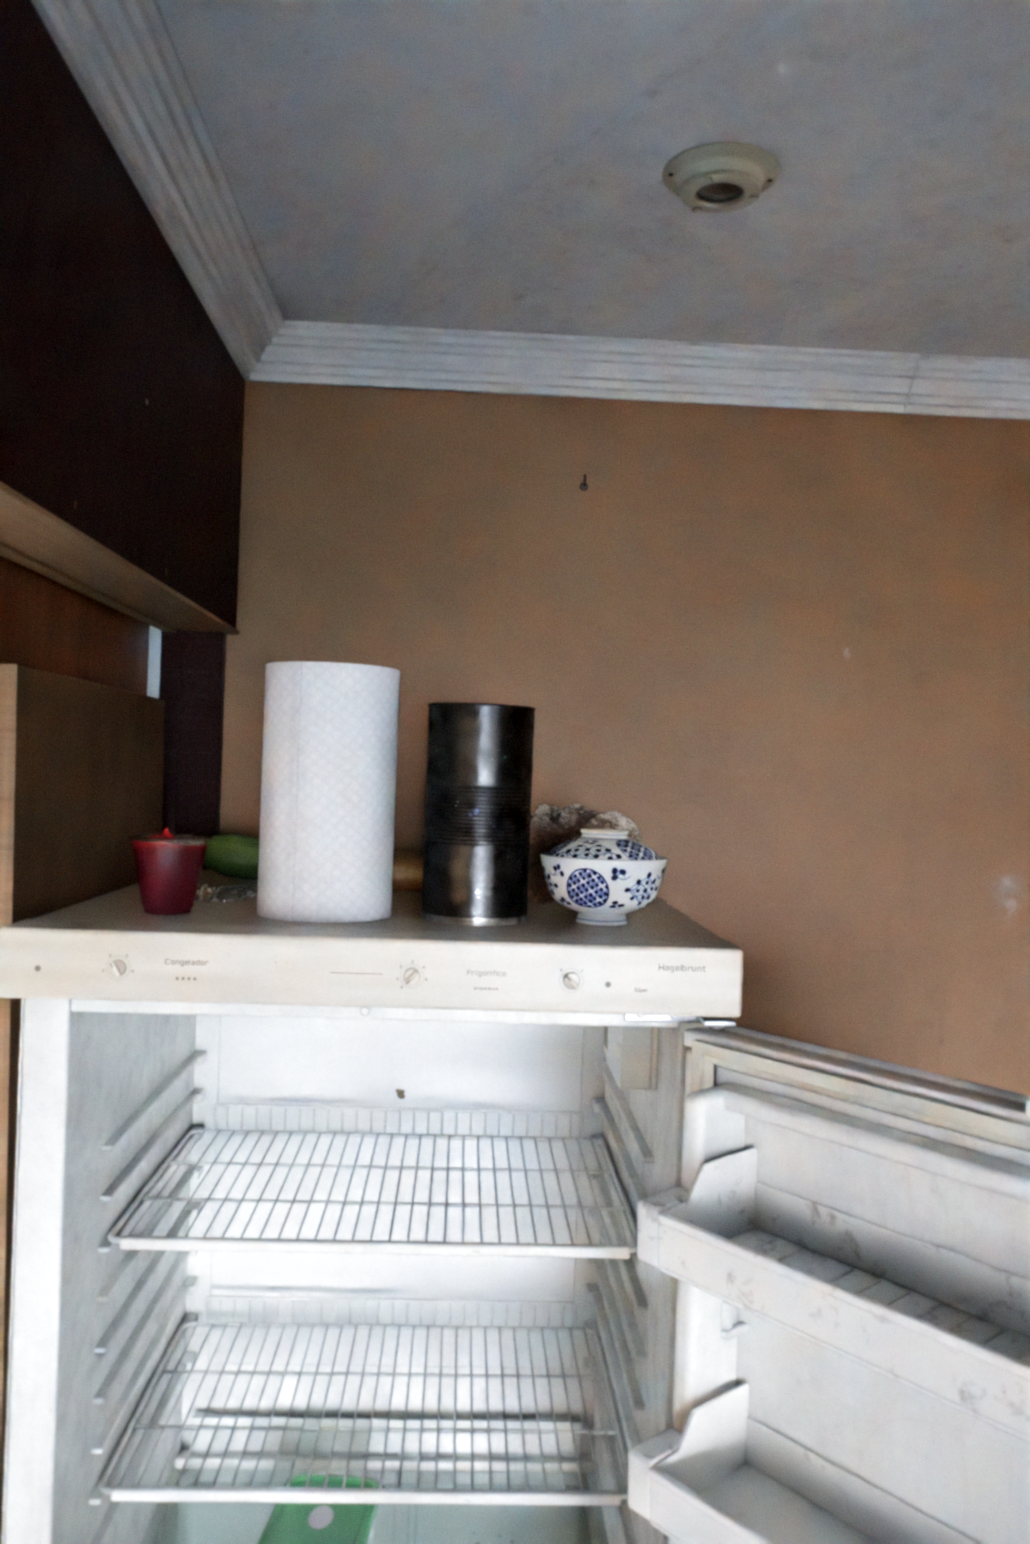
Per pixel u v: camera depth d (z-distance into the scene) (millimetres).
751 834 1615
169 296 1186
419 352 1559
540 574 1602
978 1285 757
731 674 1613
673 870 1610
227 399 1478
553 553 1603
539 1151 1477
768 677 1616
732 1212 877
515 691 1601
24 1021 982
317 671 1032
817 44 919
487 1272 1474
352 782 1039
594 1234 1484
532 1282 1477
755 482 1615
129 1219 1155
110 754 1308
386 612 1593
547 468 1602
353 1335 1467
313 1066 1465
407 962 937
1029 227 1204
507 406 1600
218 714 1560
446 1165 1472
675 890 1610
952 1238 776
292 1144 1464
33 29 810
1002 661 1630
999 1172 724
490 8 890
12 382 795
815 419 1618
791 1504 847
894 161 1086
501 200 1187
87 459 954
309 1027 1464
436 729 1070
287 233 1278
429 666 1596
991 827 1629
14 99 781
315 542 1589
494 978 940
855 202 1165
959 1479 768
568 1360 1479
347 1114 1466
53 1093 982
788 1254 846
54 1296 982
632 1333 1153
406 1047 1469
